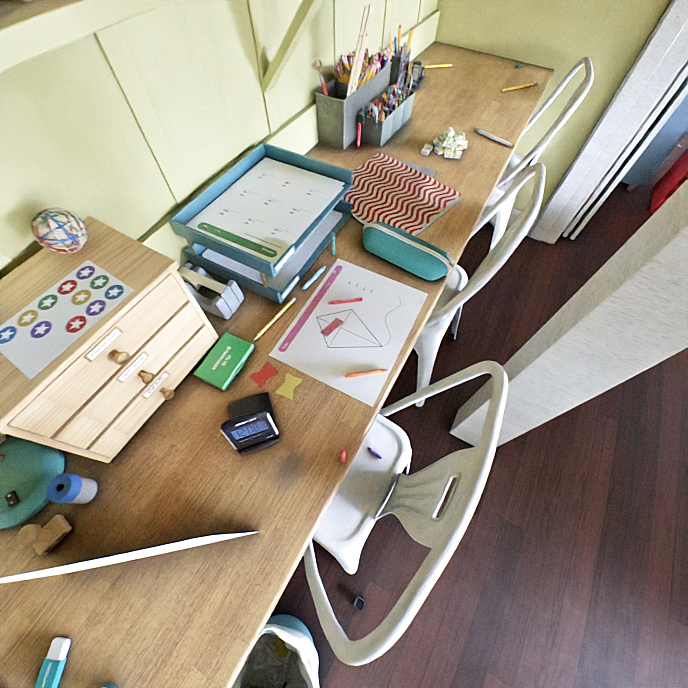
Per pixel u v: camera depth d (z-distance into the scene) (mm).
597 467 1229
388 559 1079
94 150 484
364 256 739
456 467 526
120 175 536
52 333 381
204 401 565
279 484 499
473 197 850
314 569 605
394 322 650
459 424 1185
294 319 651
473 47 1354
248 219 665
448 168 913
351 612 1006
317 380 587
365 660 349
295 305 669
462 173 902
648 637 968
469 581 1048
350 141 961
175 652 397
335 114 873
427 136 997
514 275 1711
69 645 397
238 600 426
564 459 1244
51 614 412
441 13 1318
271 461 516
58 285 418
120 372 444
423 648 962
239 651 399
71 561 443
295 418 552
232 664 392
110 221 555
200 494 491
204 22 539
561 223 1716
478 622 994
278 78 712
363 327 644
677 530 1118
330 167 720
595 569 1063
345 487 784
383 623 357
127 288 416
